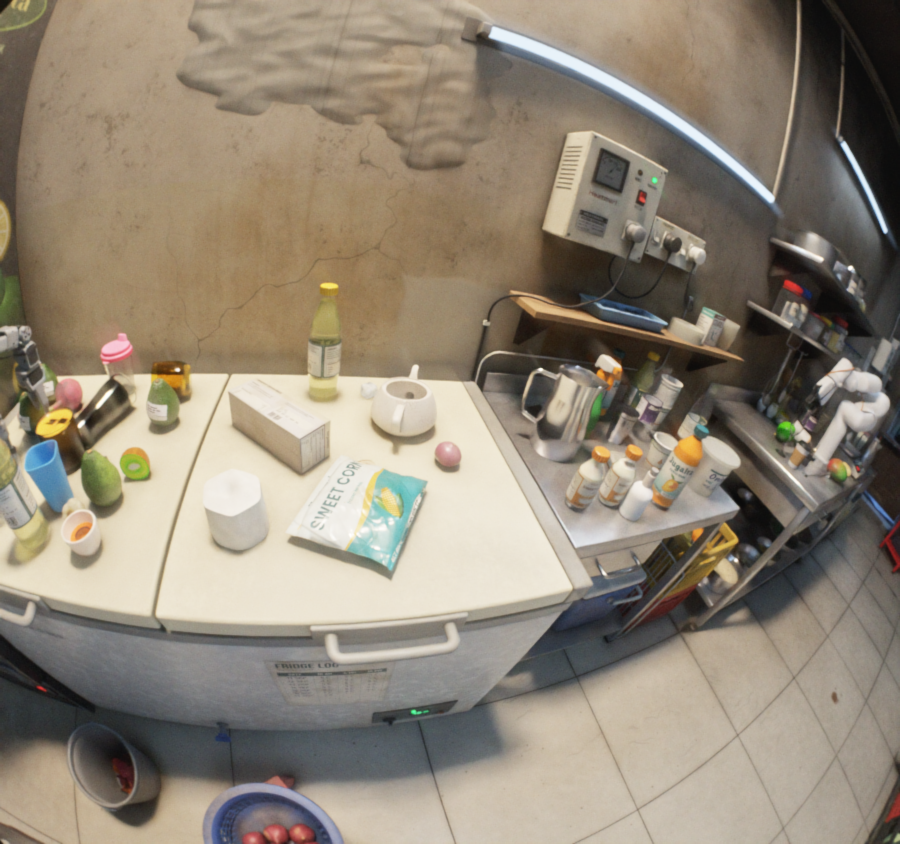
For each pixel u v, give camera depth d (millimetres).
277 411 582
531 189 790
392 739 885
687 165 807
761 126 729
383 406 686
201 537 433
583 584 516
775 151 793
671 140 753
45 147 318
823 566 1846
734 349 1316
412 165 696
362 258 797
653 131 732
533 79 614
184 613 339
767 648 1281
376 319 895
